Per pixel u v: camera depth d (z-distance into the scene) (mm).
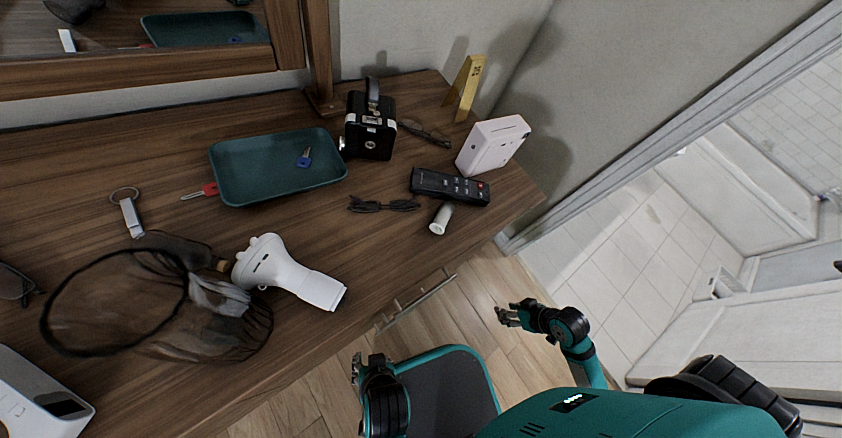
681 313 1718
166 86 436
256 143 450
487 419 883
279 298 360
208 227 375
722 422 244
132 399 276
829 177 2230
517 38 882
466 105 629
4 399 229
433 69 769
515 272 1505
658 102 738
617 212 2059
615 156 879
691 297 1846
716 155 2163
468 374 932
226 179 409
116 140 394
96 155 377
